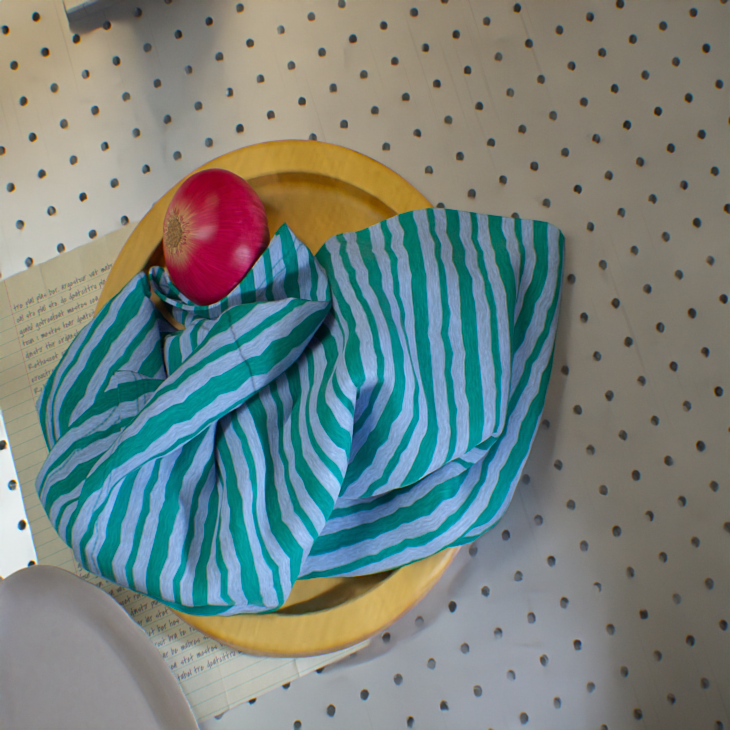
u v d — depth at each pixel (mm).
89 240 1136
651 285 1117
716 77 1149
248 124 1151
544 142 1142
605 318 1113
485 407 1028
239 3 1172
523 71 1154
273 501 1024
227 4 1172
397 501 1050
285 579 1010
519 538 1082
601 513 1084
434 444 1015
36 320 1124
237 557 995
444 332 1046
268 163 1108
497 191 1135
